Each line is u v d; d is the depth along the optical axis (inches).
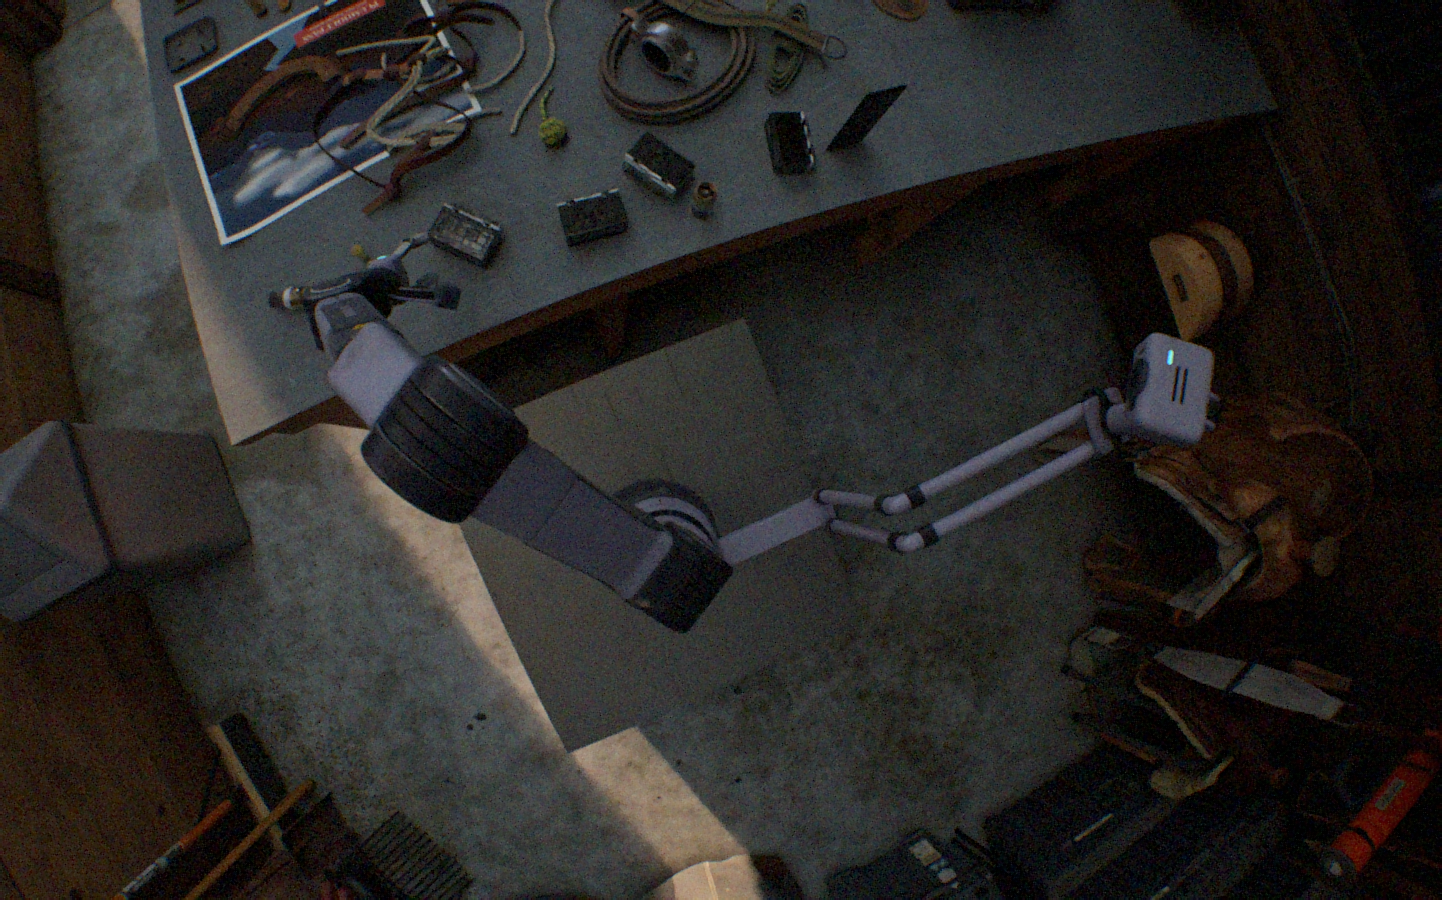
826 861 75.94
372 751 65.98
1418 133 35.23
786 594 41.00
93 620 50.93
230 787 61.76
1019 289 80.48
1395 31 32.76
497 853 68.50
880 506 24.49
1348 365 49.39
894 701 77.29
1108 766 77.45
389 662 66.53
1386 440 47.50
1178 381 17.62
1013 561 80.29
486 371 68.54
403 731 66.71
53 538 34.18
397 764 66.51
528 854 69.17
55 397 54.23
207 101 29.35
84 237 58.33
